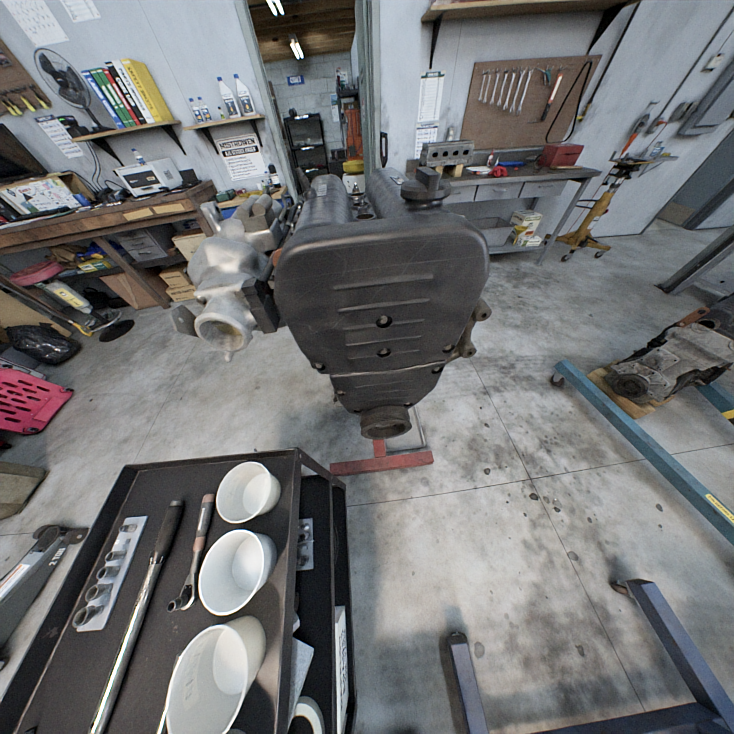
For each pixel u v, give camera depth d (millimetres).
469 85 1644
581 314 1882
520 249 2338
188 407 1585
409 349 369
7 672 794
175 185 1827
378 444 1141
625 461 1120
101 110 1528
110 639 316
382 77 1575
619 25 1437
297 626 486
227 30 1327
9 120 1493
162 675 291
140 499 449
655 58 1573
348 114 2862
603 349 1614
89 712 271
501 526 1004
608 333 1714
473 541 979
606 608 797
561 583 857
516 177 1710
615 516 977
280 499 434
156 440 1432
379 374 425
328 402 1518
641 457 1124
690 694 650
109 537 407
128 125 1496
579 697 674
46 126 1546
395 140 1895
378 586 909
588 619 785
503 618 813
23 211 1800
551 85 1657
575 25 1429
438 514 1061
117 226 1746
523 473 1138
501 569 907
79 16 1209
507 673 724
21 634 864
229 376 1743
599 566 876
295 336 315
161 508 436
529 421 1314
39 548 998
